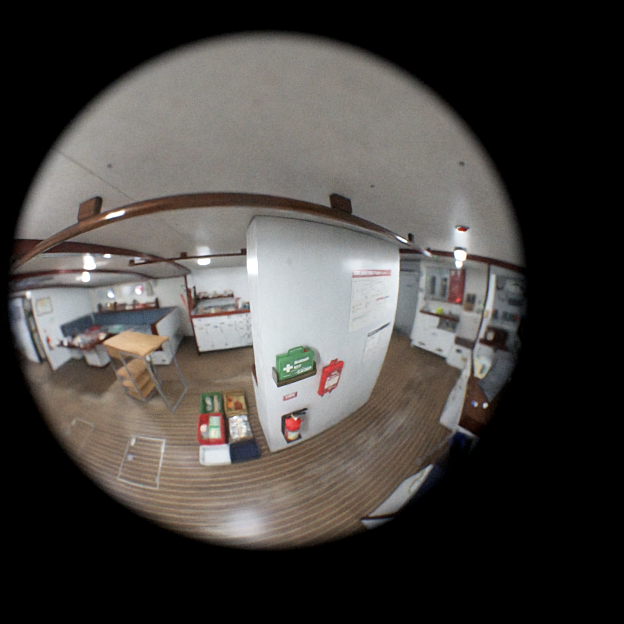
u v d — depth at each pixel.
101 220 0.147
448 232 0.292
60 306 1.105
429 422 0.499
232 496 0.340
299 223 0.604
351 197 0.319
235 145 0.148
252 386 1.873
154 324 2.042
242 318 2.906
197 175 0.216
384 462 0.403
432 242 0.550
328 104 0.063
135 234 0.494
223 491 0.376
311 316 0.689
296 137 0.132
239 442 0.881
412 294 2.400
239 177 0.252
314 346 0.727
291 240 0.602
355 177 0.215
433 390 0.855
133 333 1.481
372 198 0.291
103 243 0.435
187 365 2.283
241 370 2.269
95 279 1.709
